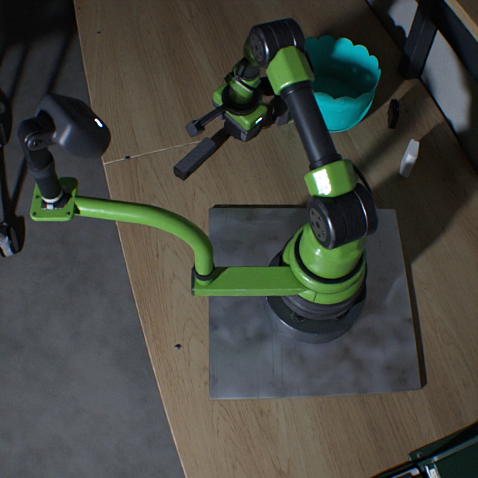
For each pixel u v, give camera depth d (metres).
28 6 2.735
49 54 2.547
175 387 0.953
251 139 1.212
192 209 1.122
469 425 0.937
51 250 2.056
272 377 0.960
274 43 0.763
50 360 1.857
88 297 1.978
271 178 1.166
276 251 1.076
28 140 0.603
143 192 1.135
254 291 0.883
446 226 1.136
